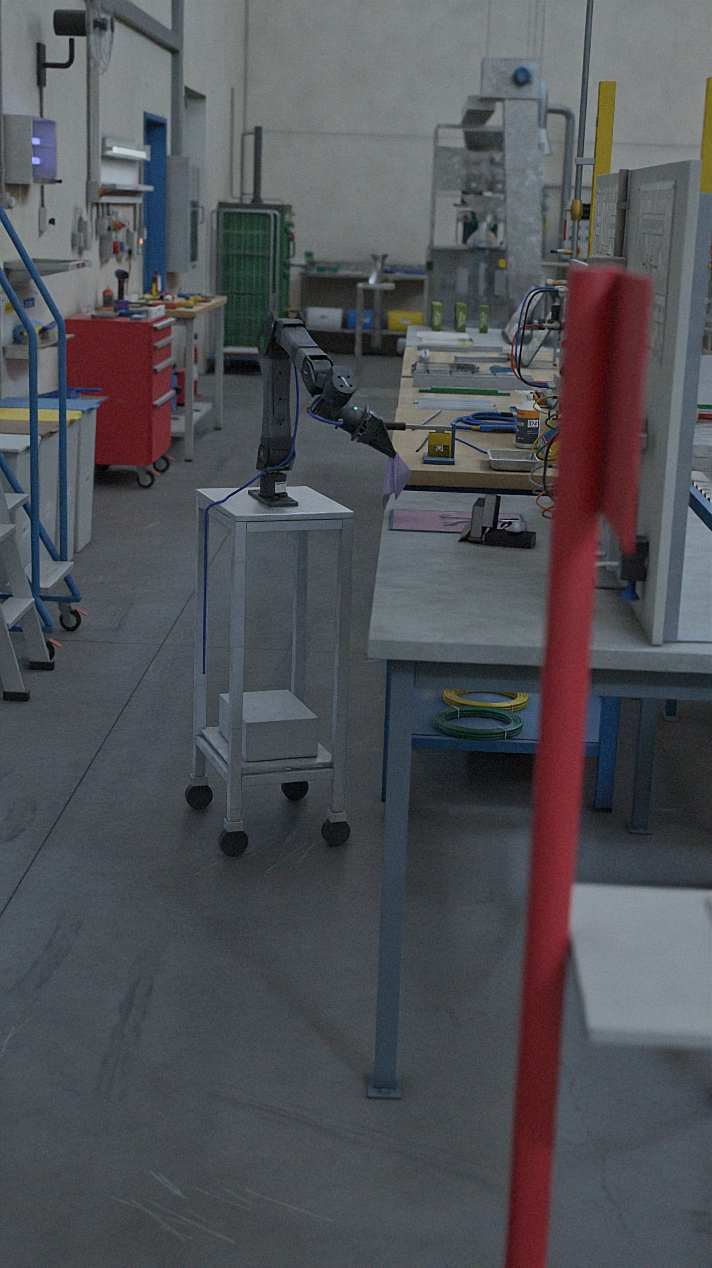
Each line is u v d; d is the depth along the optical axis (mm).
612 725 4393
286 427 3984
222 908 3759
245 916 3721
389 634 2791
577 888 1605
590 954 1463
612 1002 1375
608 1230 2621
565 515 1388
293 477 9676
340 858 4071
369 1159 2792
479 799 4513
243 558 3877
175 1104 2939
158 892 3832
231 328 15794
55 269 7678
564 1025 3276
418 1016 3291
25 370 8144
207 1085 3006
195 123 14505
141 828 4217
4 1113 2890
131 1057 3094
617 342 1342
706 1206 2694
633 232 3245
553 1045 1507
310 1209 2647
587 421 1366
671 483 2710
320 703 5326
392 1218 2632
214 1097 2967
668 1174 2780
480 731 4431
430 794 4537
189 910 3742
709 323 13243
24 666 5618
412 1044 3180
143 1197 2663
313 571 7229
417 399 6207
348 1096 2986
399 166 17520
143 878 3908
